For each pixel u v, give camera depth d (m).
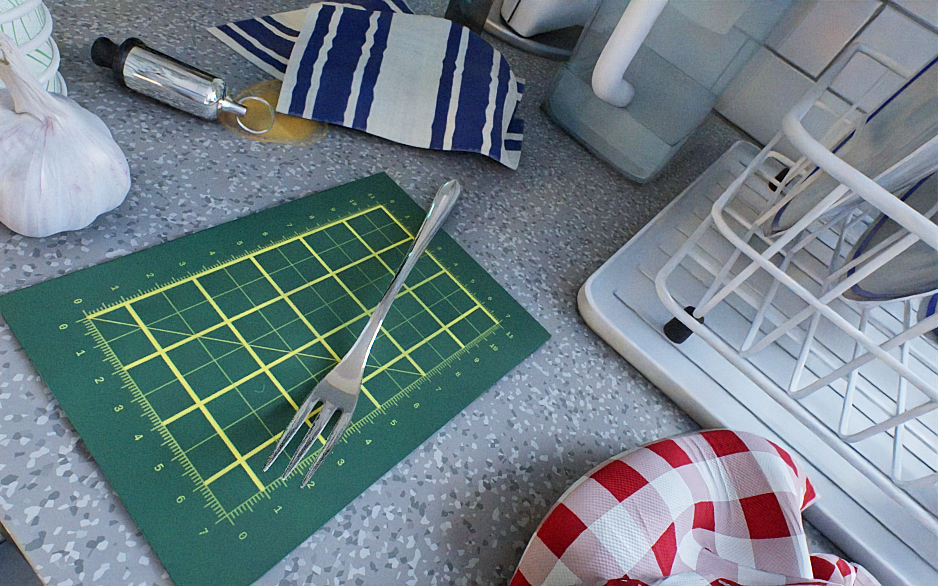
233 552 0.158
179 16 0.327
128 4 0.316
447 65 0.340
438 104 0.323
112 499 0.157
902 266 0.324
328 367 0.209
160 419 0.174
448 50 0.350
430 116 0.321
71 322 0.184
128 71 0.254
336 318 0.225
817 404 0.304
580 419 0.240
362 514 0.181
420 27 0.349
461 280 0.266
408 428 0.205
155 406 0.176
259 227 0.241
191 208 0.237
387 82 0.320
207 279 0.214
